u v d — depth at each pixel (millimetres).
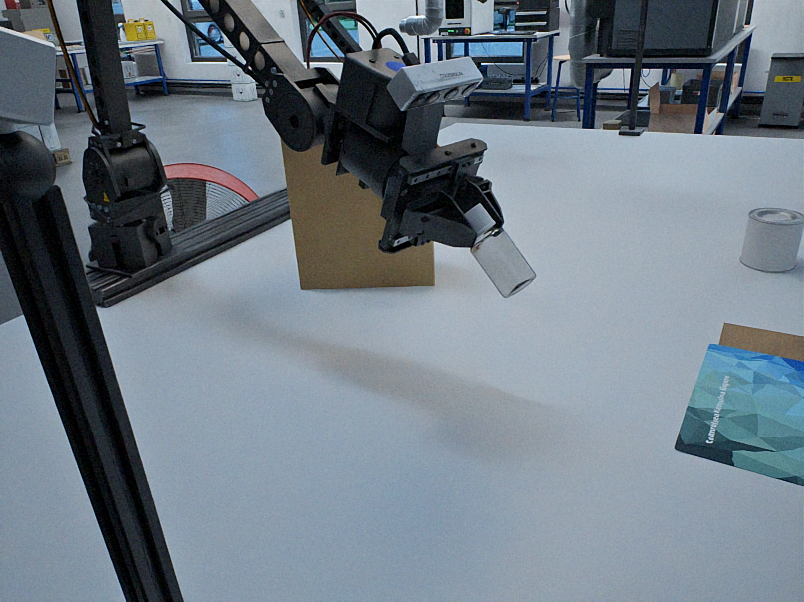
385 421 658
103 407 280
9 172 222
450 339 805
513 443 616
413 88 499
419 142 558
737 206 1207
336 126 604
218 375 757
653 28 3886
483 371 734
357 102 567
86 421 269
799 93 5602
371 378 733
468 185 577
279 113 638
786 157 1504
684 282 919
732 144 1646
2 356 827
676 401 663
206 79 9848
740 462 574
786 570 469
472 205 581
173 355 806
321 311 897
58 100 10428
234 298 951
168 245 1043
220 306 929
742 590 456
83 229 4186
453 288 942
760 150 1576
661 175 1423
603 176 1440
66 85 9265
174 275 1045
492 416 656
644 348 761
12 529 548
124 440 288
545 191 1360
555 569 481
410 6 7685
